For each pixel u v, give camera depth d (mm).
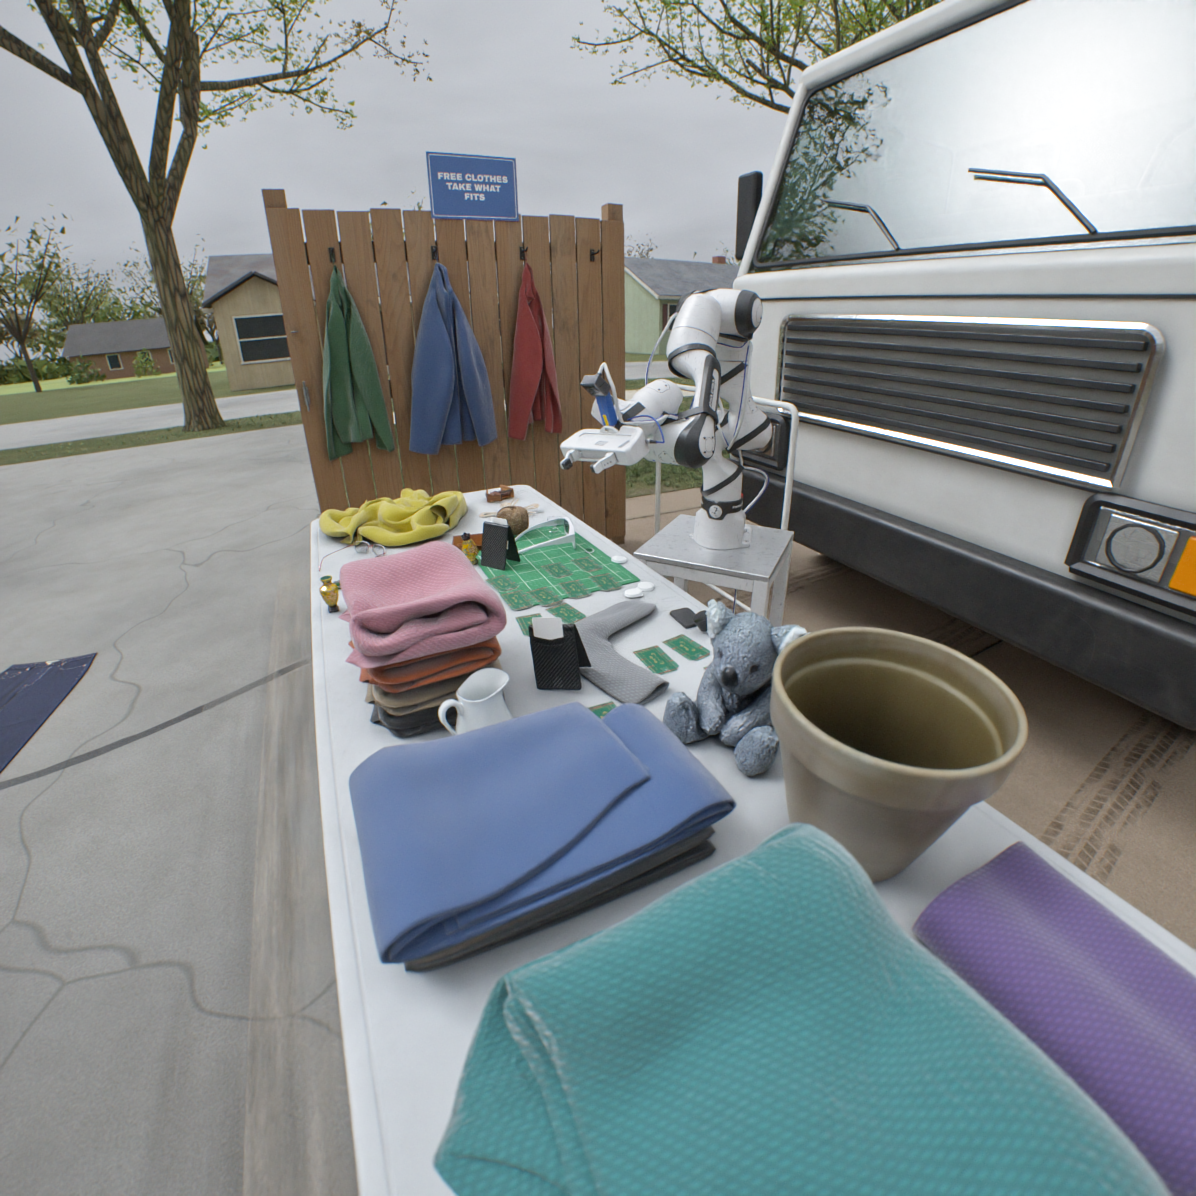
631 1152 272
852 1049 287
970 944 433
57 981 1067
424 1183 338
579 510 3254
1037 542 1490
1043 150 2166
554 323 2758
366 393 2388
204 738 1848
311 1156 831
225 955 1153
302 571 3216
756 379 2401
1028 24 1455
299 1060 968
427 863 480
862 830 491
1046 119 2120
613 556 1371
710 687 785
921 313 1627
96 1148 814
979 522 1643
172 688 2122
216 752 1784
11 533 4125
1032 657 2234
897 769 427
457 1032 432
